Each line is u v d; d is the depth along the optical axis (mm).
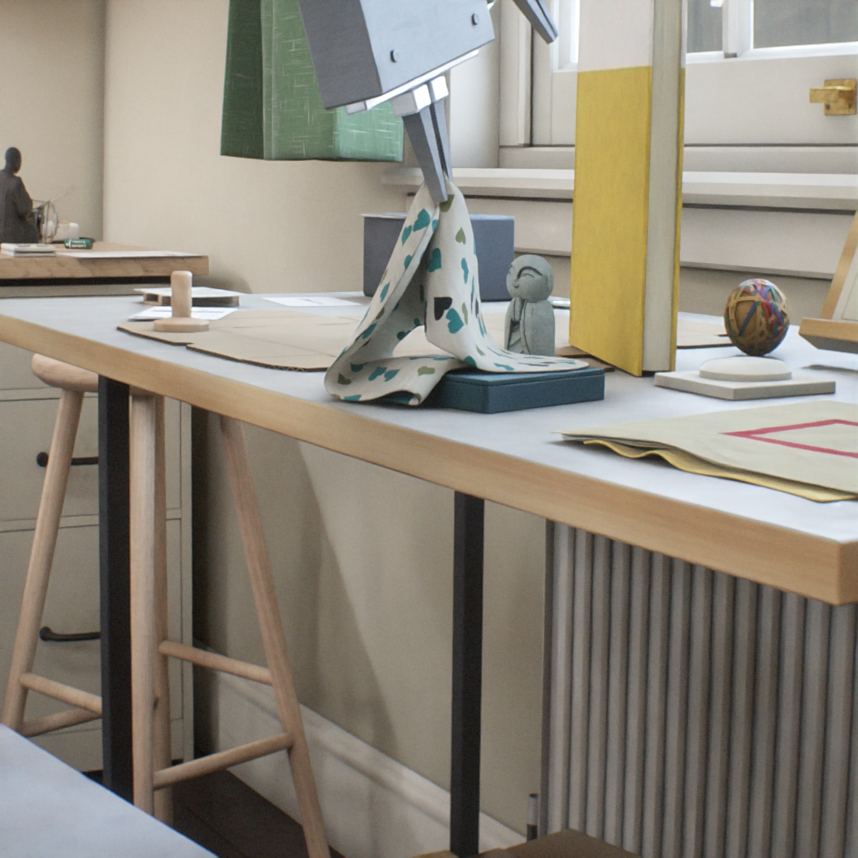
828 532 639
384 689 2427
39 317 1502
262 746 2290
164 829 705
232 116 2354
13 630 2698
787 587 649
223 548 2910
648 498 724
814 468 747
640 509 729
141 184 3226
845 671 1497
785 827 1561
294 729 2335
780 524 655
